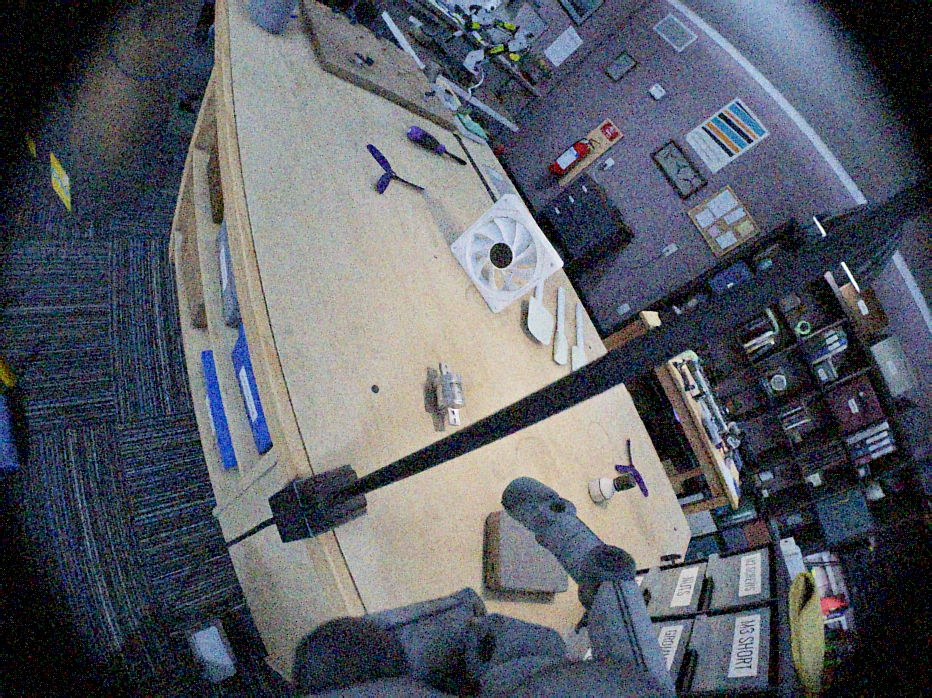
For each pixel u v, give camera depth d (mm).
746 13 1642
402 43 1492
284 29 496
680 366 1951
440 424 351
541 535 167
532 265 710
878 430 1617
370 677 53
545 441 457
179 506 751
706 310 85
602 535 446
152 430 782
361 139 502
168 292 960
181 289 853
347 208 406
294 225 338
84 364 713
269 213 322
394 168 526
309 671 52
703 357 2691
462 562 290
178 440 820
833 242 76
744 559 294
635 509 542
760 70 2051
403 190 512
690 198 2637
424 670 66
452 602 101
